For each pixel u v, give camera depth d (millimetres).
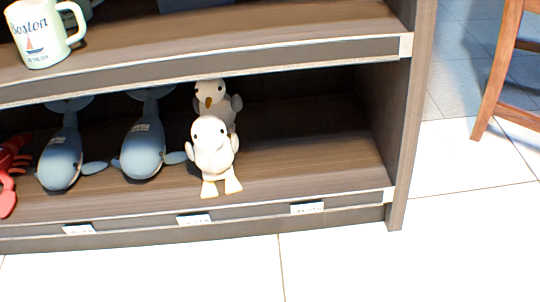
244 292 782
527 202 873
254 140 924
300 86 1013
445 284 751
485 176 947
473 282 745
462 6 1692
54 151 816
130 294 794
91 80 593
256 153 892
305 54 593
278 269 815
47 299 791
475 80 1254
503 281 737
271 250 851
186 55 583
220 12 709
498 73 900
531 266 751
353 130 922
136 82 602
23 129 1031
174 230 853
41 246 866
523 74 1264
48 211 811
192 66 593
